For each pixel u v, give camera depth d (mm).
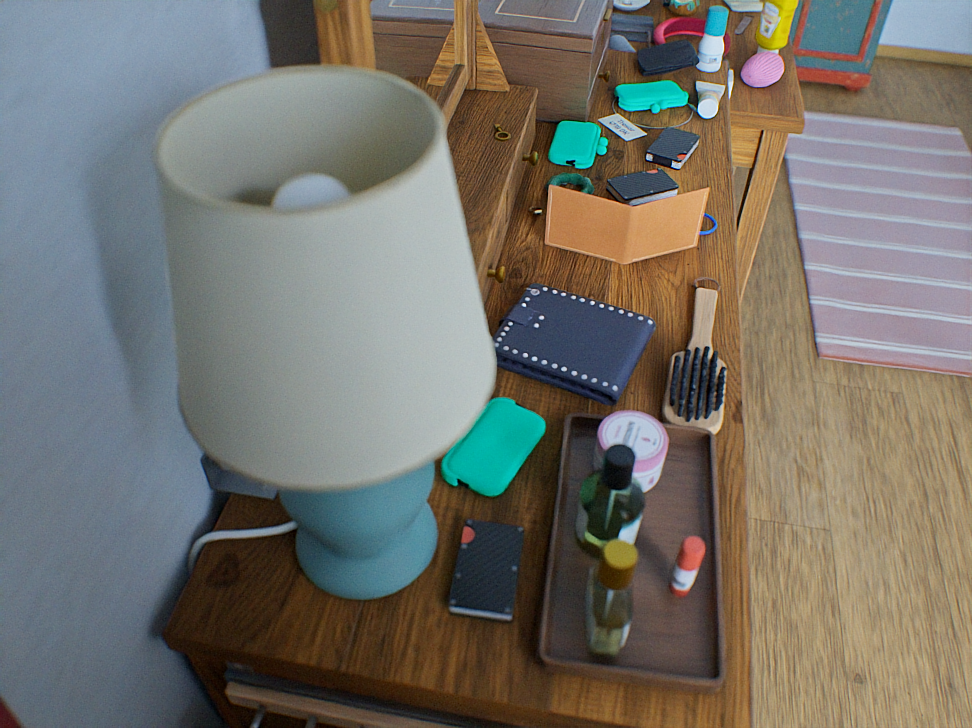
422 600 710
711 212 1131
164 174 429
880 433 1983
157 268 642
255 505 778
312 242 419
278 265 425
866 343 2196
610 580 613
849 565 1721
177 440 713
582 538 727
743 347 2193
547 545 751
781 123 1547
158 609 718
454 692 653
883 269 2432
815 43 3152
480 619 698
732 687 657
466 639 685
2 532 502
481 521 749
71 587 583
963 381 2112
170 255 464
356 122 551
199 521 777
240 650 675
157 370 663
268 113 536
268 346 455
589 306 950
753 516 1809
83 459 578
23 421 509
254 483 794
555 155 1202
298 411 480
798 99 1587
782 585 1687
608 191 1160
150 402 659
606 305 951
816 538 1769
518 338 910
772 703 1510
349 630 689
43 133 489
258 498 784
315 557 715
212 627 689
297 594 713
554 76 1243
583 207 1013
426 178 445
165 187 435
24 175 478
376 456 510
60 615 574
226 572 727
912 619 1632
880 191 2735
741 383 900
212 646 680
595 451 788
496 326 961
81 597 597
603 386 860
